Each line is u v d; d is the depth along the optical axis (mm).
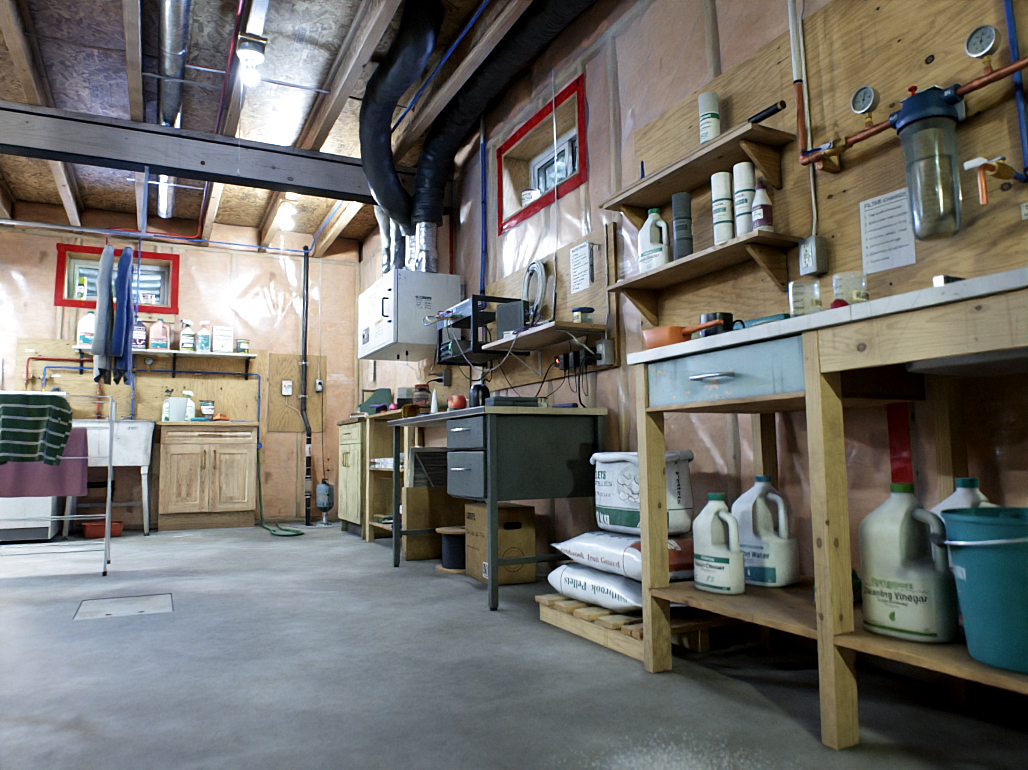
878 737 1383
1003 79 1564
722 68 2450
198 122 4357
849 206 1927
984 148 1601
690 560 2038
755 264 2233
